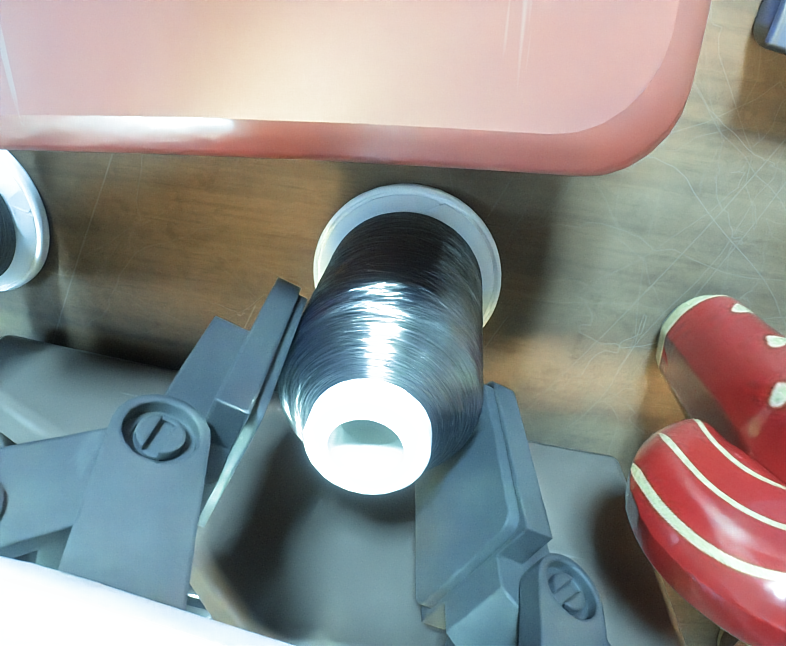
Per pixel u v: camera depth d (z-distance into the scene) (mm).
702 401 118
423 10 57
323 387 85
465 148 65
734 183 128
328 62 61
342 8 58
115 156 144
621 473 156
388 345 84
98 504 51
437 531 99
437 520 101
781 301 141
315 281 149
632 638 107
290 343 86
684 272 140
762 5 107
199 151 71
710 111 121
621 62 57
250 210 147
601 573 121
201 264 156
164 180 145
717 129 123
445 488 104
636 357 154
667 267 140
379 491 87
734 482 86
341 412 80
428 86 61
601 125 61
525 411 167
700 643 214
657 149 127
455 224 134
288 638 97
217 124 66
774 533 76
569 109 60
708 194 130
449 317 92
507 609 76
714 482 86
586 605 77
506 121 62
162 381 159
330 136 66
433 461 92
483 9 57
